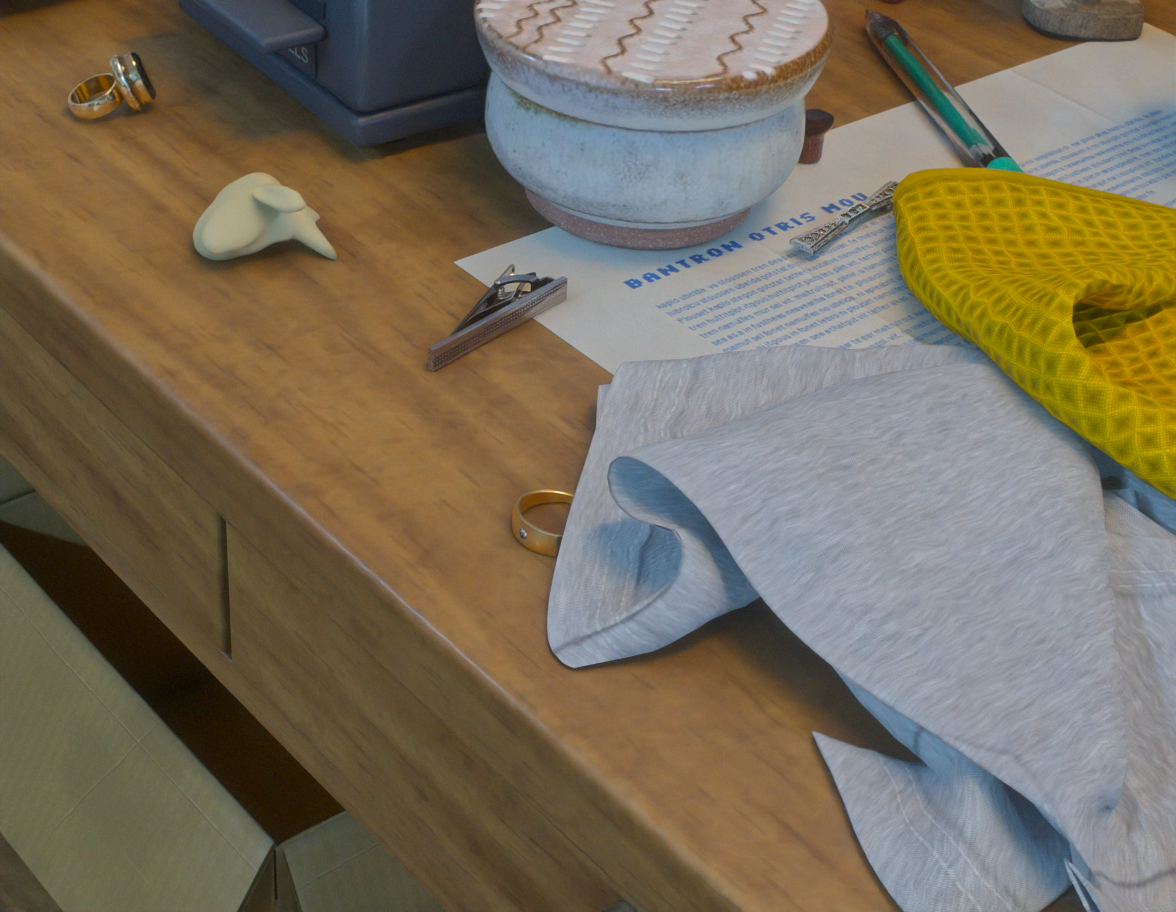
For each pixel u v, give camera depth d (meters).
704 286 0.566
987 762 0.393
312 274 0.558
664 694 0.431
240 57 0.665
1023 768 0.390
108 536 0.657
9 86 0.638
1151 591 0.447
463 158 0.618
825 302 0.564
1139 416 0.464
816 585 0.433
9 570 1.063
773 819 0.404
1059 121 0.668
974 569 0.442
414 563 0.461
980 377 0.495
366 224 0.582
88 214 0.577
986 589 0.436
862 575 0.434
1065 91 0.687
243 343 0.528
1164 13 0.751
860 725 0.428
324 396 0.511
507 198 0.600
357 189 0.598
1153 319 0.528
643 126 0.539
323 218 0.583
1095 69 0.704
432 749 0.530
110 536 0.655
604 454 0.491
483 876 0.532
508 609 0.450
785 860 0.395
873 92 0.675
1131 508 0.472
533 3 0.564
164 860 0.958
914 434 0.467
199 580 0.611
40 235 0.566
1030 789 0.386
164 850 0.959
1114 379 0.508
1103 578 0.441
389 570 0.458
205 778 0.949
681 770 0.413
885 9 0.733
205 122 0.626
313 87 0.617
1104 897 0.369
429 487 0.484
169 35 0.675
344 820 0.940
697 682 0.435
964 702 0.408
